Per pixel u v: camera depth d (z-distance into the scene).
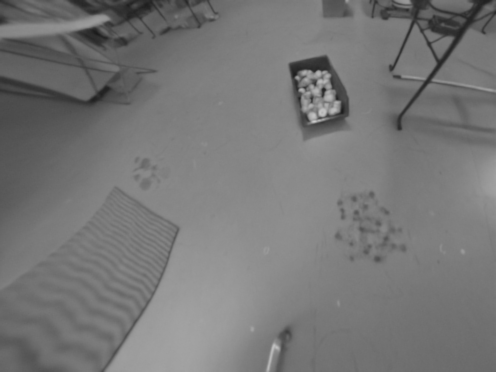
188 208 0.748
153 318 0.485
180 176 0.855
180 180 0.841
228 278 0.567
